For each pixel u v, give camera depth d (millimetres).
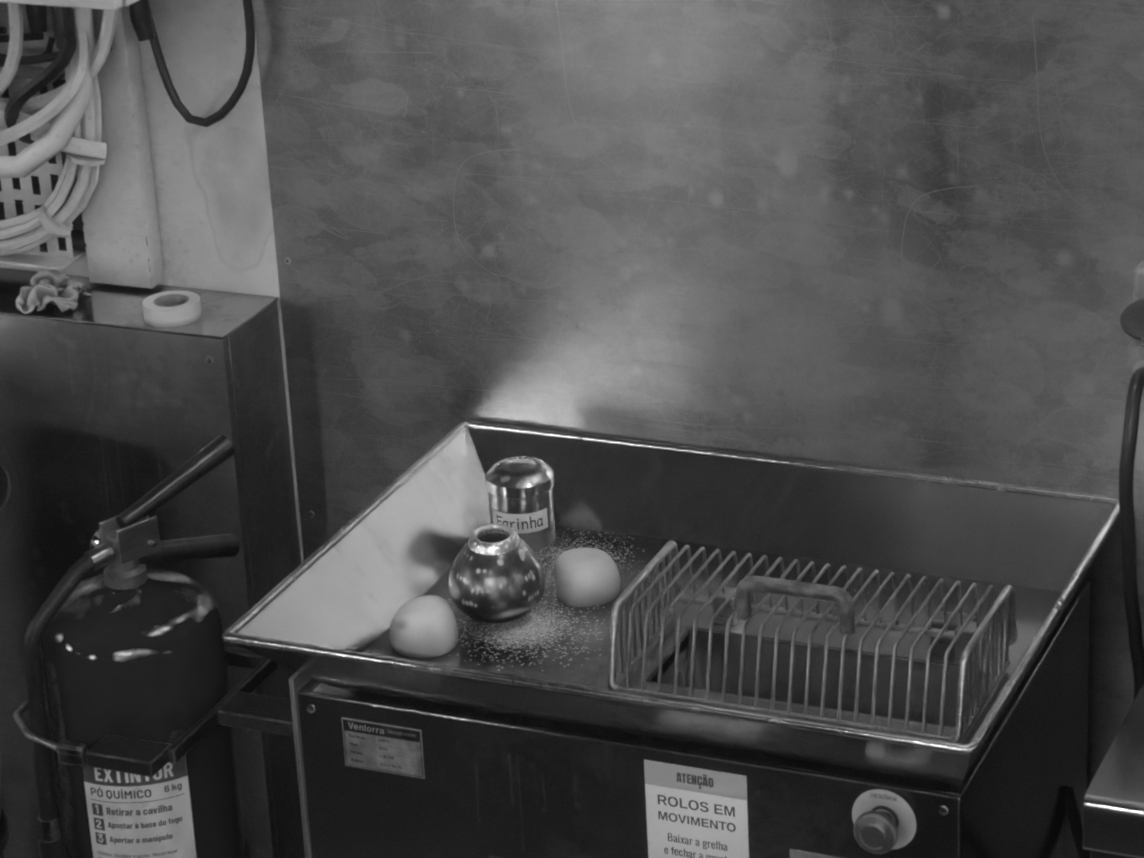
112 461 3437
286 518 3496
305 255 3390
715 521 3240
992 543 3134
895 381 3166
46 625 3023
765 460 3245
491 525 3081
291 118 3332
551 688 2799
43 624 3020
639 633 2991
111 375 3394
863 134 3080
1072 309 3062
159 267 3456
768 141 3122
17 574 3551
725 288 3203
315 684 3022
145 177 3408
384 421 3430
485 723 2934
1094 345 3067
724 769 2847
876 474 3200
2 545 3543
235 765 3147
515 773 2942
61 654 3032
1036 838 3048
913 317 3132
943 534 3154
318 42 3284
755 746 2809
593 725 2883
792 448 3242
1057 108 2992
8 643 3594
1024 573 3111
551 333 3305
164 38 3360
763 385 3228
